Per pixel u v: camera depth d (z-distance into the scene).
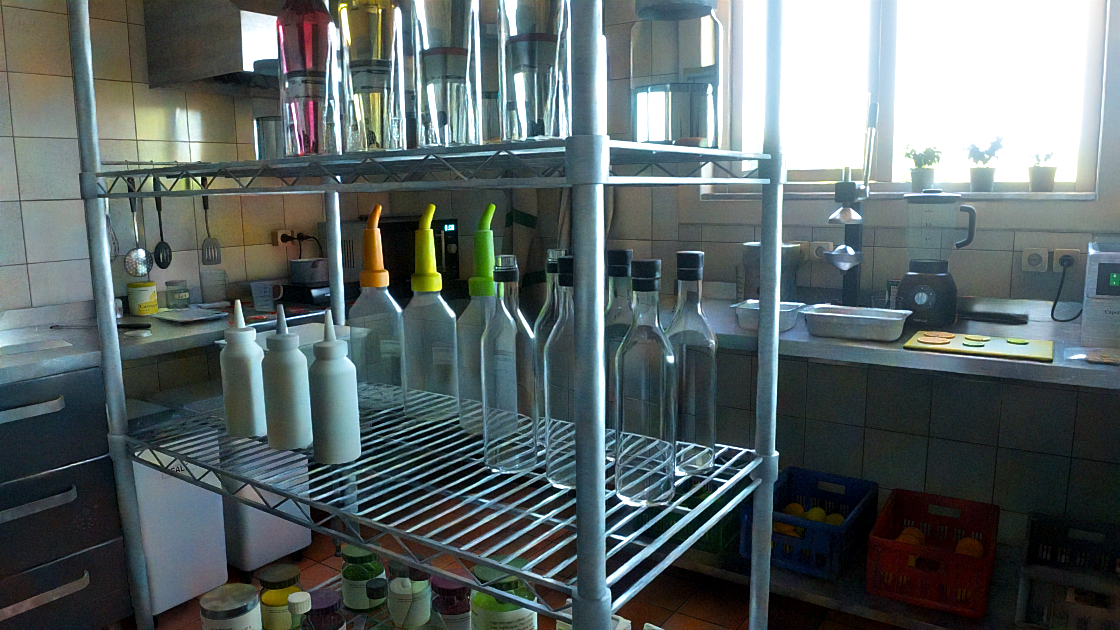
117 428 1.112
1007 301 2.239
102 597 2.075
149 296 2.603
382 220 3.181
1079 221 2.108
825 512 2.520
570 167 0.591
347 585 1.341
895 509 2.346
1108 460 2.155
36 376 1.879
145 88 2.670
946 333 1.949
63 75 2.443
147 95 2.678
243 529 2.480
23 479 1.890
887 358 1.862
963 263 2.308
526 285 3.230
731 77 2.770
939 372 2.391
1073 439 2.202
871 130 2.225
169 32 2.560
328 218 1.408
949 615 1.944
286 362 1.022
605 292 3.053
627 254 0.952
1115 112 2.025
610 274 0.962
